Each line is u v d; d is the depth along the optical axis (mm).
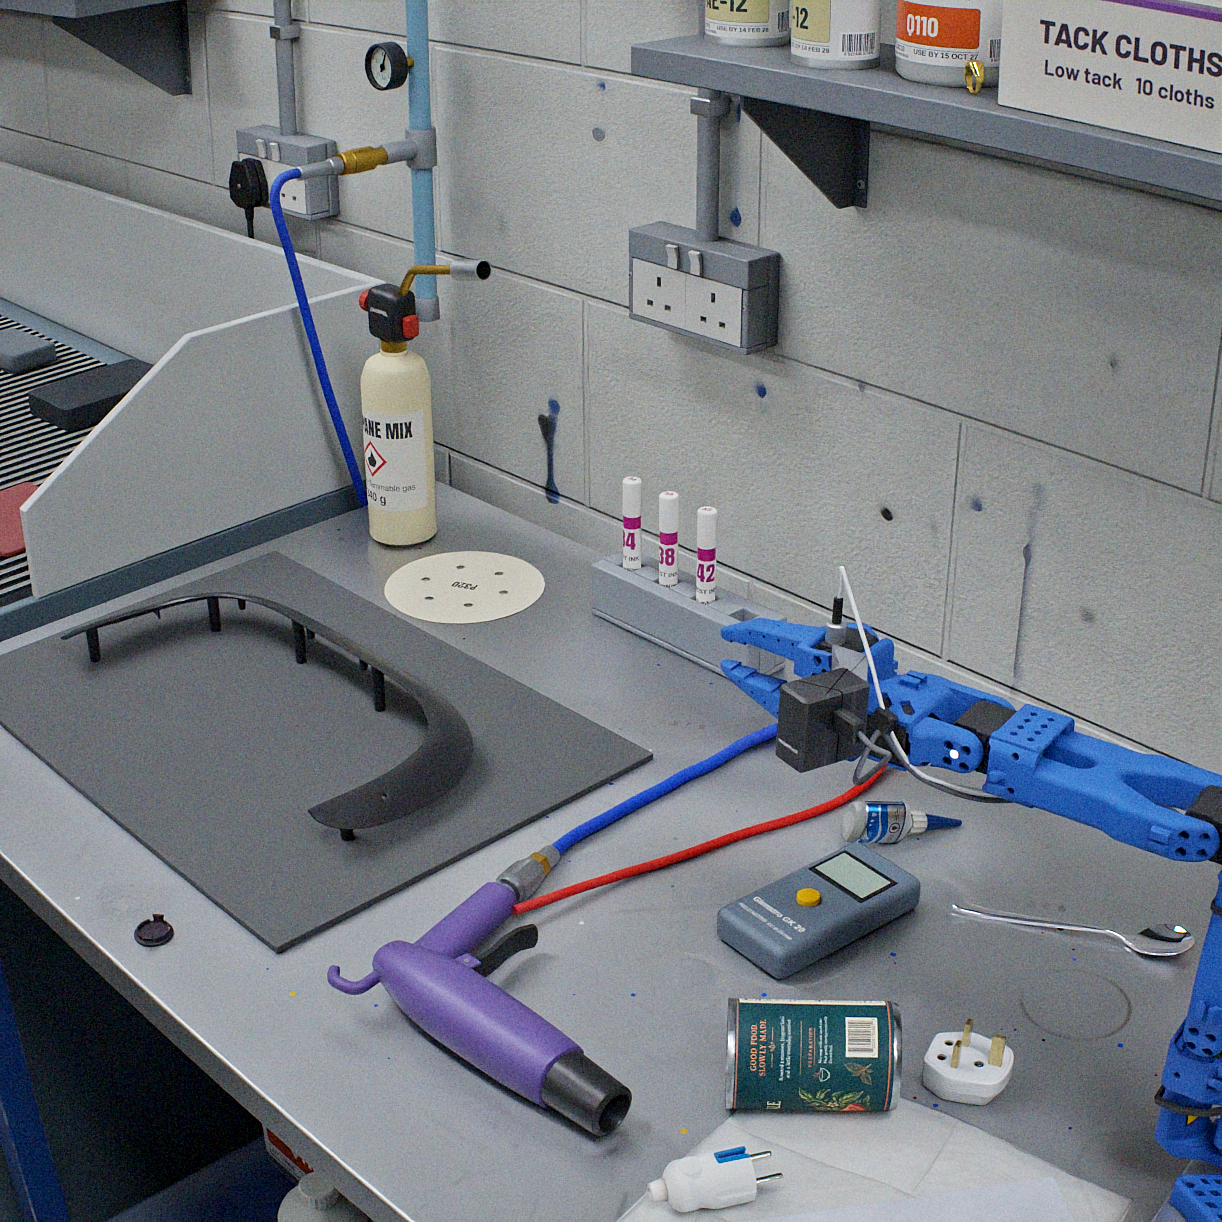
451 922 1190
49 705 1487
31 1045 1843
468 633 1615
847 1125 1059
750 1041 1039
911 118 1205
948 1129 1054
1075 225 1323
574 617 1642
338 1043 1125
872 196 1454
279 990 1171
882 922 1227
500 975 1189
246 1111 2111
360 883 1269
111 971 1203
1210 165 1052
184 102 2167
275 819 1340
